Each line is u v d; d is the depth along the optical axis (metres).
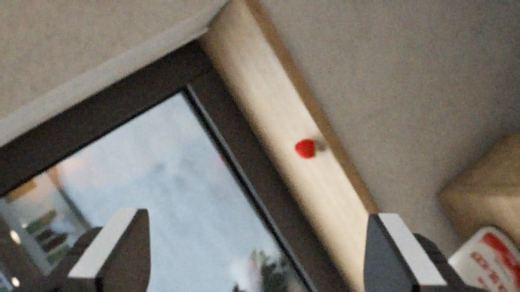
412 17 0.771
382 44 0.746
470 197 0.699
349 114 0.716
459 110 0.795
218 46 0.792
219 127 0.849
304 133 0.714
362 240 0.758
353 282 0.891
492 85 0.827
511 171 0.692
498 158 0.755
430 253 0.109
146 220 0.122
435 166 0.770
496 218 0.677
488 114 0.819
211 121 0.846
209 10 0.669
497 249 0.662
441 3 0.795
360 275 0.845
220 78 0.856
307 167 0.773
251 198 0.889
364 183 0.719
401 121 0.750
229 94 0.860
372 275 0.118
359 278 0.856
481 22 0.827
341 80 0.715
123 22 0.602
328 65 0.708
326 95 0.704
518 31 0.862
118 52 0.598
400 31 0.760
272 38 0.655
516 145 0.759
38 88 0.561
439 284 0.088
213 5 0.650
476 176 0.742
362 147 0.721
